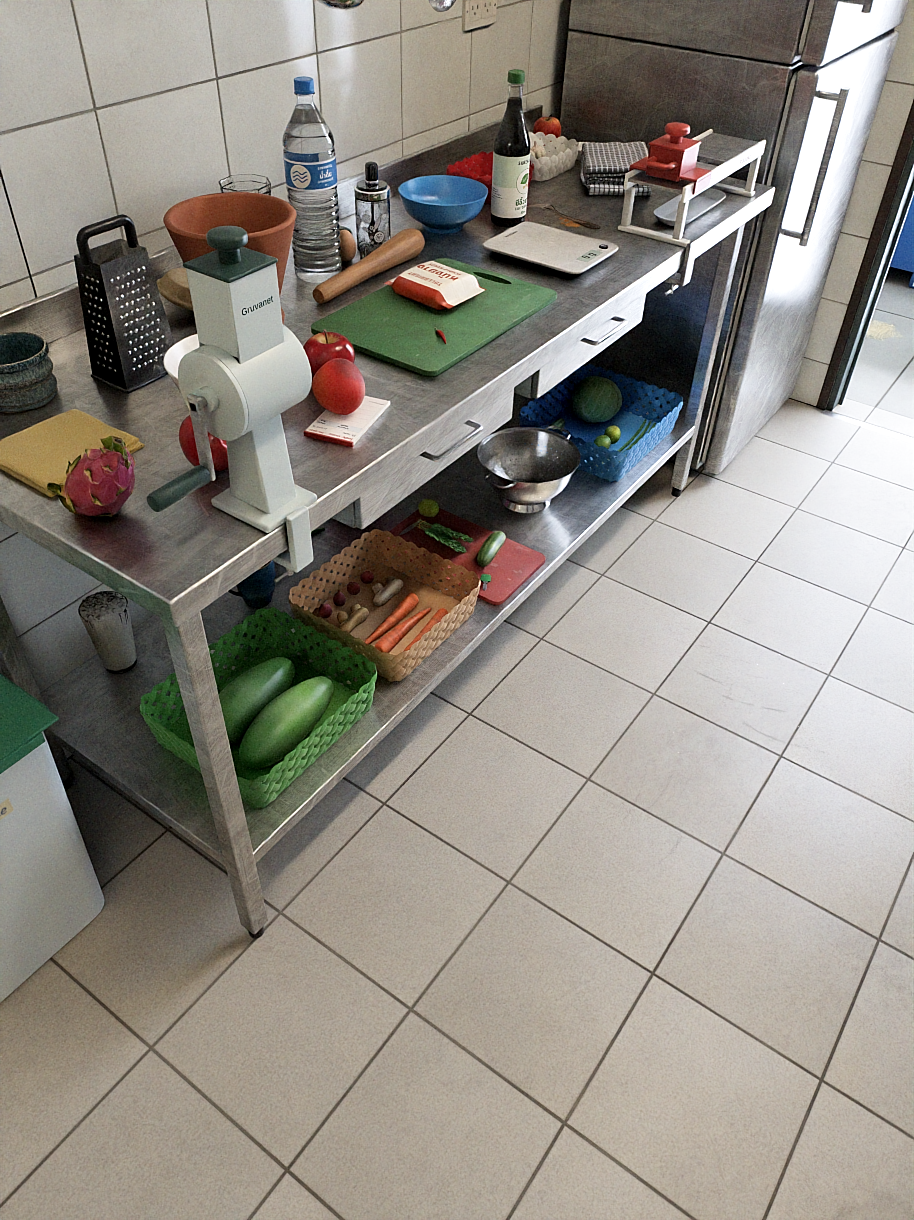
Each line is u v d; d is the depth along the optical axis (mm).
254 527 1142
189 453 1187
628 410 2554
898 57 2440
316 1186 1365
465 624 1915
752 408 2698
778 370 2765
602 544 2514
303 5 1647
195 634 1156
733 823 1853
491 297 1626
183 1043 1514
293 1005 1564
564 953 1642
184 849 1784
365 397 1369
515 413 2548
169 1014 1548
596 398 2428
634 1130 1430
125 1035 1522
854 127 2378
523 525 2170
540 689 2113
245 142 1666
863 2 1917
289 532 1150
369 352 1475
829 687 2135
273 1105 1446
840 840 1828
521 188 1858
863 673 2171
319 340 1367
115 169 1480
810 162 2200
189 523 1145
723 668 2174
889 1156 1410
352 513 1397
